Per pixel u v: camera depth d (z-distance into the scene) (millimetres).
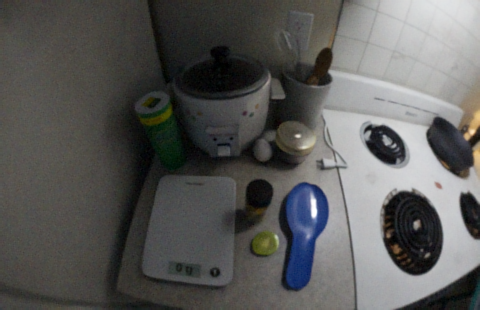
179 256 308
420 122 581
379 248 329
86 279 231
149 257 300
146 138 496
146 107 312
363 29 427
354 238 347
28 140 146
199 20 460
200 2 417
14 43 86
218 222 353
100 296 255
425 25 349
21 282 92
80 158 256
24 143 139
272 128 534
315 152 486
